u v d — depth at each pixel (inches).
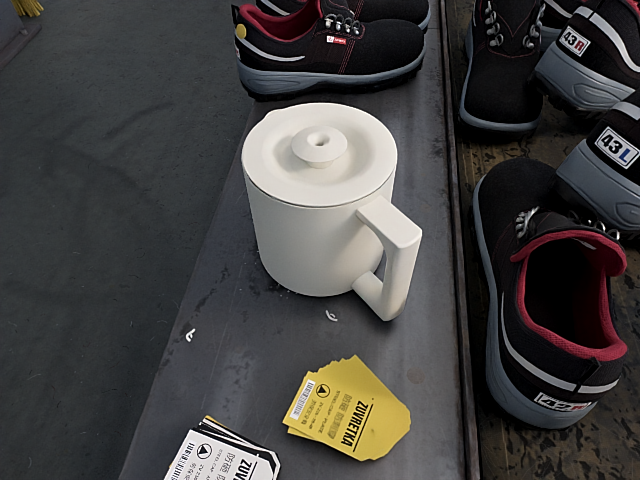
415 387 17.17
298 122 17.71
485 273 19.13
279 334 18.56
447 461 15.60
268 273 20.38
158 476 15.41
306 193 15.28
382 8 29.95
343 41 26.07
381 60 27.26
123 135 72.49
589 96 21.54
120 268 56.86
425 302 19.39
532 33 25.18
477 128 24.51
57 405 46.58
